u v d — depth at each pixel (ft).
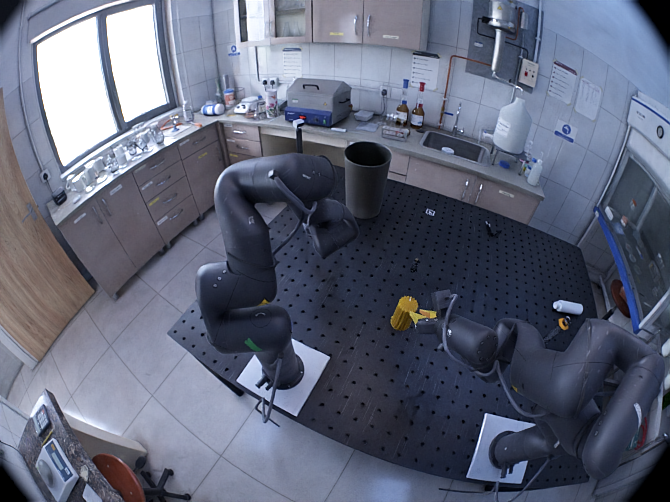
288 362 1.937
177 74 6.762
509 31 3.374
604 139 3.745
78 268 5.717
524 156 4.532
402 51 5.379
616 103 2.906
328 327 2.729
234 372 2.330
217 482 3.087
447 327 1.666
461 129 6.019
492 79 4.737
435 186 5.415
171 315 5.575
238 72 7.836
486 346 1.365
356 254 3.490
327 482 3.266
